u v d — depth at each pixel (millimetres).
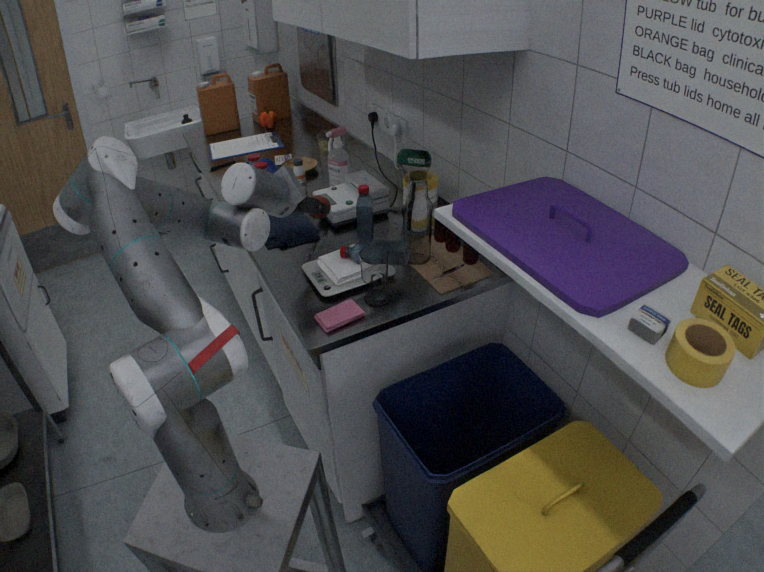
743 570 1405
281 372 1887
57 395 1972
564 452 1068
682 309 759
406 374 1412
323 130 2333
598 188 1036
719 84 691
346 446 1461
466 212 985
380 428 1278
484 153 1359
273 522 923
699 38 690
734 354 603
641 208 946
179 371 704
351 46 1849
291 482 1000
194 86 3018
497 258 895
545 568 849
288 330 1487
